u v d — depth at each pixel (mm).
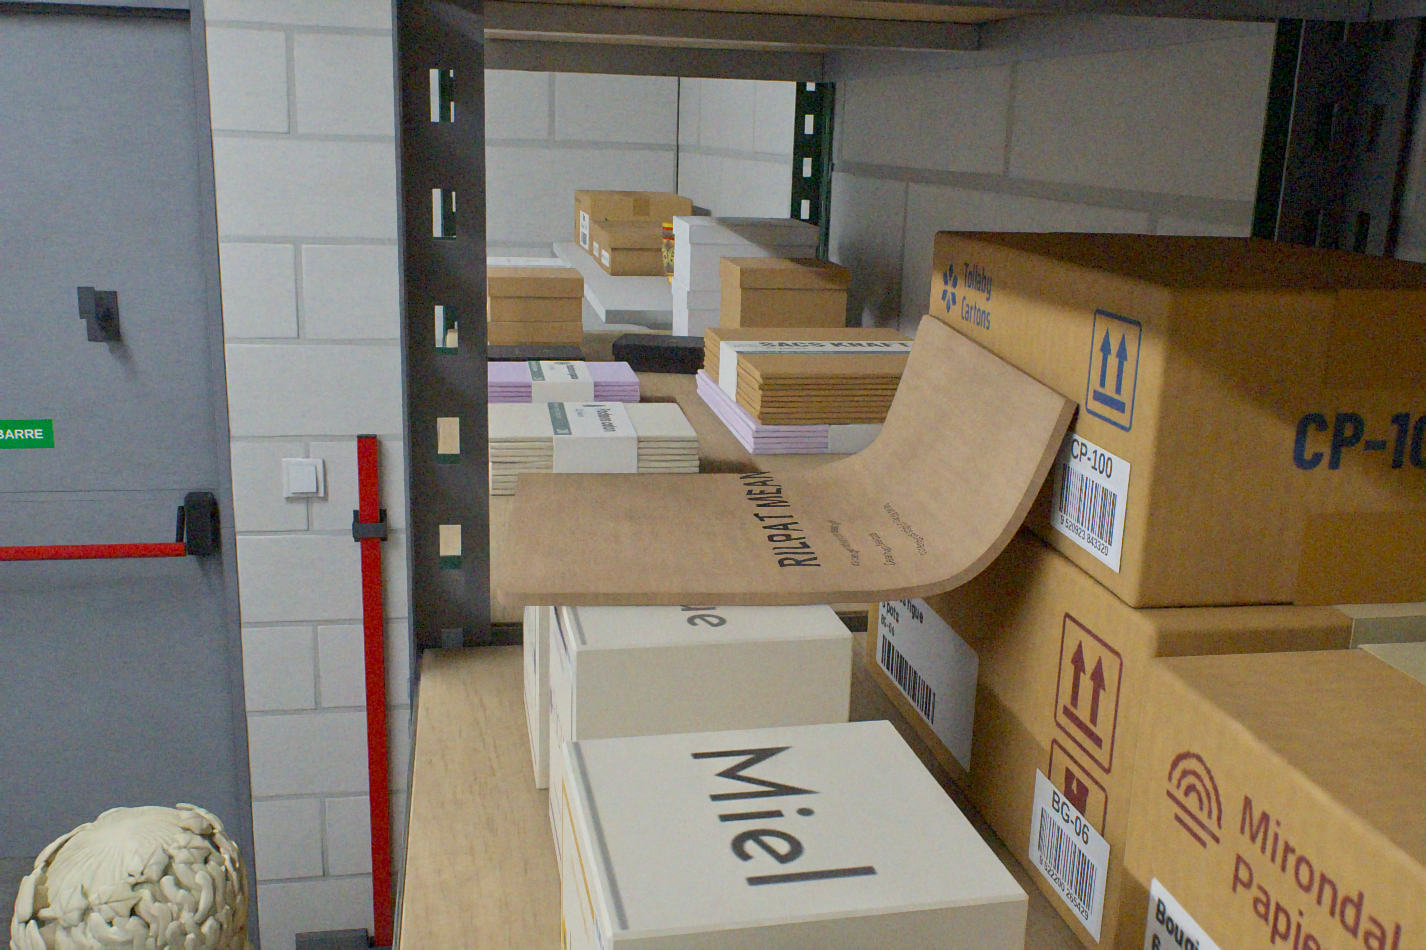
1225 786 309
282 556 2818
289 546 2815
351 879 3025
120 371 2738
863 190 1481
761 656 391
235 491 2767
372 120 2641
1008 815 462
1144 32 847
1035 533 448
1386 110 630
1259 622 373
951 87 1209
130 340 2727
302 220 2663
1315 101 645
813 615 410
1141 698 372
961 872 269
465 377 603
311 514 2809
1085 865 406
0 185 2614
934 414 510
